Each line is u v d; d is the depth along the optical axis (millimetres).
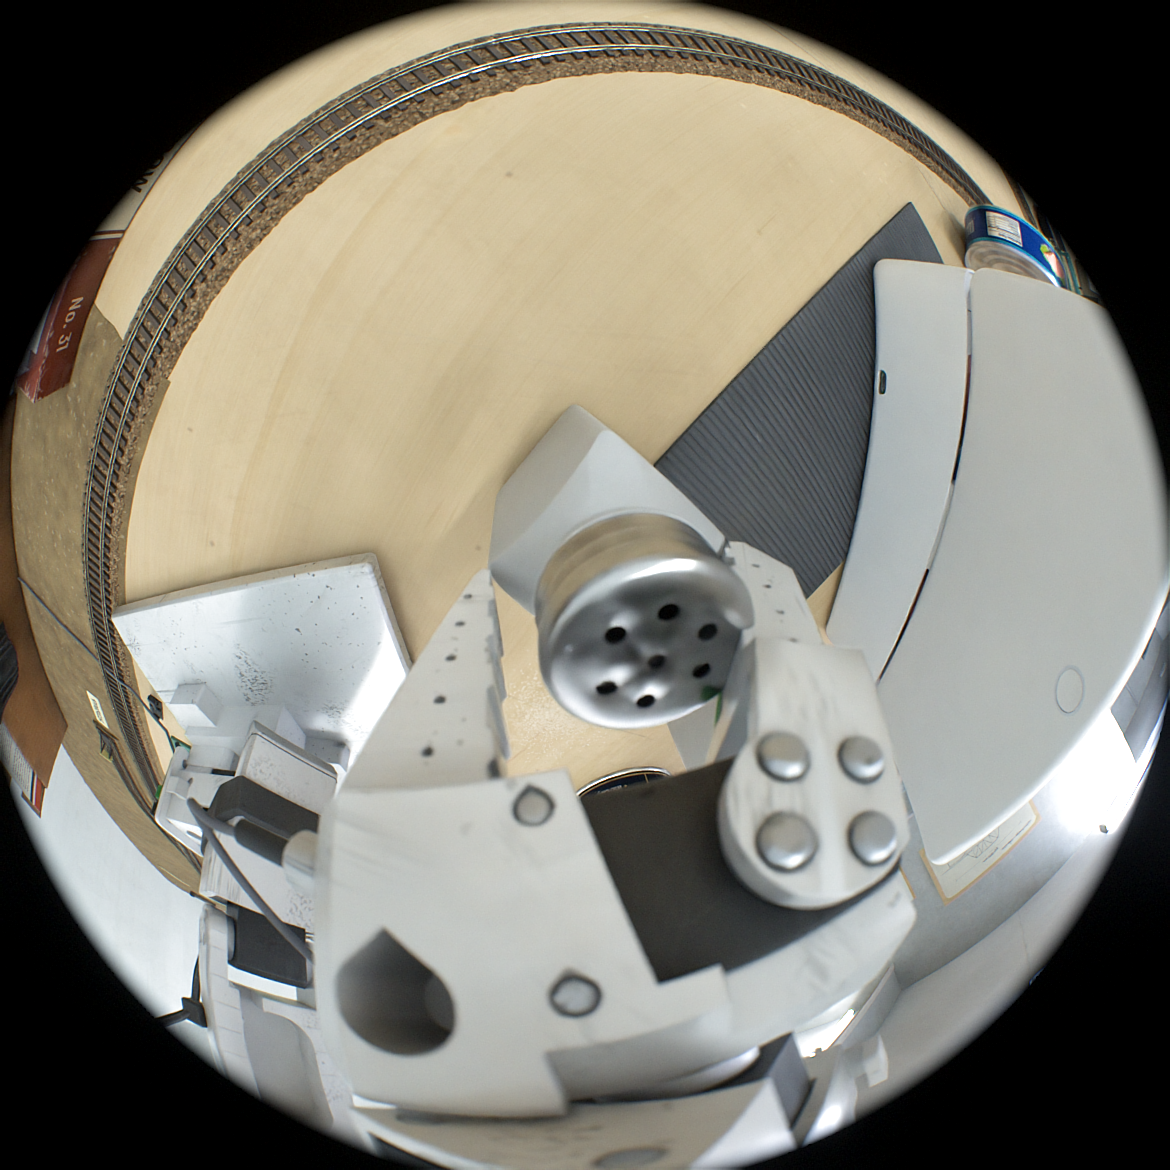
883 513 158
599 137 73
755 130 67
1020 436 64
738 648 69
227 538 127
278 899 84
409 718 55
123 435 79
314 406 112
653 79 52
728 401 139
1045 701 59
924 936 1044
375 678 167
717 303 118
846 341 128
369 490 135
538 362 123
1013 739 73
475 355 117
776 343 127
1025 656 73
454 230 89
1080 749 699
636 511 75
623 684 71
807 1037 1000
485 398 126
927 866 1350
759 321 124
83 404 58
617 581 60
